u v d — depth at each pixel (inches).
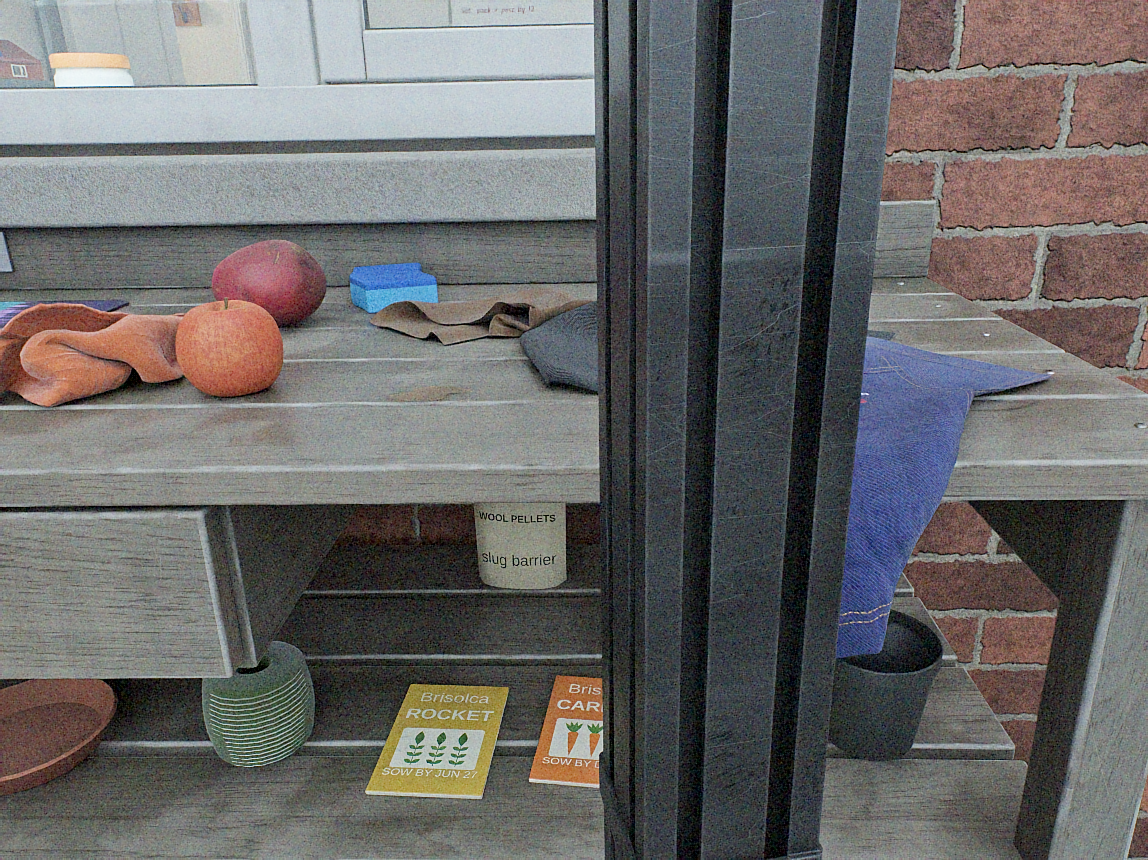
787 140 8.26
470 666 30.52
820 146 8.71
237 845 23.33
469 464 17.53
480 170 33.21
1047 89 33.46
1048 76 33.30
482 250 35.04
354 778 25.54
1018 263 35.76
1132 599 18.44
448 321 28.24
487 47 35.46
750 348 8.92
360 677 30.07
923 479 16.23
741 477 9.42
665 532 9.47
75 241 35.42
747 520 9.62
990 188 34.77
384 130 36.55
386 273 32.26
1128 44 32.86
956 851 22.66
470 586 35.64
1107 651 18.89
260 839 23.50
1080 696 19.53
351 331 28.39
